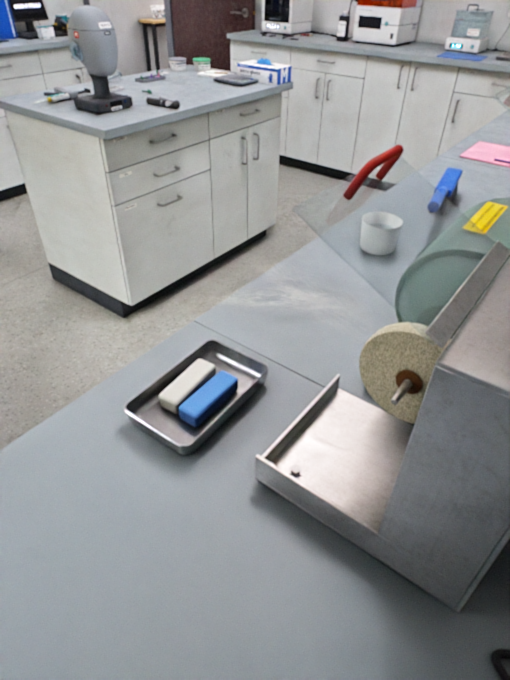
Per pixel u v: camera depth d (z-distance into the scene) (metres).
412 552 0.381
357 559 0.422
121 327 2.156
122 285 2.075
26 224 2.969
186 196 2.120
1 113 2.956
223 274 2.539
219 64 4.233
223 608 0.387
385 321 0.705
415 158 3.193
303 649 0.365
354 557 0.423
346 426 0.533
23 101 1.908
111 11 5.387
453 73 2.814
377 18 3.082
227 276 2.523
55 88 2.000
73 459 0.500
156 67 5.904
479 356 0.281
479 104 2.811
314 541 0.434
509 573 0.414
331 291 0.767
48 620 0.378
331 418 0.542
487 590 0.403
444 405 0.289
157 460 0.501
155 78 2.274
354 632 0.375
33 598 0.391
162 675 0.350
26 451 0.507
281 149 3.800
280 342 0.661
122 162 1.774
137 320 2.200
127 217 1.897
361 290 0.771
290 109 3.579
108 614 0.382
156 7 5.706
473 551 0.337
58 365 1.946
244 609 0.387
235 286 2.447
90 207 1.926
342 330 0.686
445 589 0.379
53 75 3.119
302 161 3.821
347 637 0.372
